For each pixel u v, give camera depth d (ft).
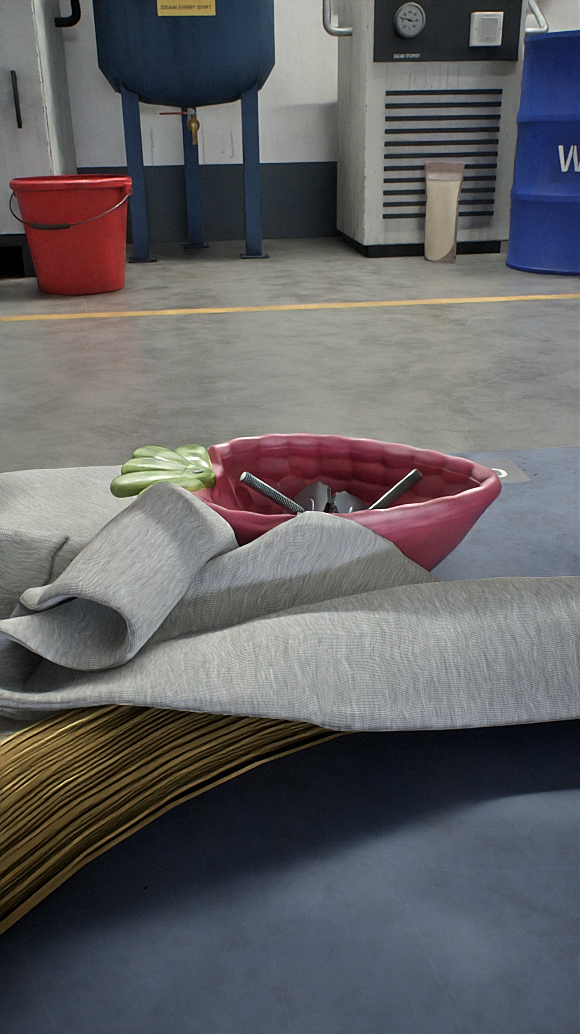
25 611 1.245
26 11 7.639
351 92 9.370
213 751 0.947
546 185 7.919
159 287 7.880
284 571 1.128
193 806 0.953
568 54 7.448
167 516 1.074
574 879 0.852
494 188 9.188
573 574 1.423
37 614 1.031
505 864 0.870
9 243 8.432
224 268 8.868
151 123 10.419
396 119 8.811
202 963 0.773
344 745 1.042
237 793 0.970
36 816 0.801
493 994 0.741
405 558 1.244
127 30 8.311
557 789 0.967
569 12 10.468
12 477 1.749
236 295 7.436
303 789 0.974
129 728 0.885
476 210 9.267
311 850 0.892
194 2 8.110
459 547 1.521
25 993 0.750
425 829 0.915
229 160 10.680
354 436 4.020
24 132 8.010
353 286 7.744
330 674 0.963
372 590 1.212
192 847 0.898
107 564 0.995
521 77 8.806
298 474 1.518
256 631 0.990
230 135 10.571
